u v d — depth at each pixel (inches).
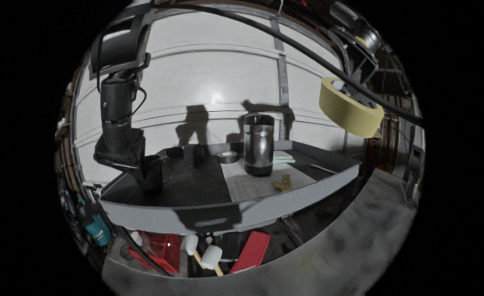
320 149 19.42
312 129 36.06
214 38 20.57
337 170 14.25
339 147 44.03
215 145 23.66
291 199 7.27
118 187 6.65
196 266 19.01
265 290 2.19
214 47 20.74
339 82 4.34
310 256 3.33
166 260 16.61
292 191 6.86
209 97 25.65
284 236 28.92
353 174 10.25
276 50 24.38
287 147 28.30
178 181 12.69
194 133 27.09
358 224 3.79
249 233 31.59
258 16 19.55
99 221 13.02
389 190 4.55
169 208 5.15
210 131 28.00
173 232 5.68
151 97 21.37
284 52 25.01
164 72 20.40
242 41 22.60
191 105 24.03
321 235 4.34
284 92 28.70
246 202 6.11
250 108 27.73
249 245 26.10
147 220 5.01
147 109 21.91
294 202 7.48
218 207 5.74
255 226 33.49
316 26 23.91
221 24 19.01
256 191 10.90
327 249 3.33
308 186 7.23
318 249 3.55
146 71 18.44
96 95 12.26
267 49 23.81
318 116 34.00
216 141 29.05
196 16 15.52
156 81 20.49
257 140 12.87
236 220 6.51
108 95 2.15
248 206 6.41
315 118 33.83
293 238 26.87
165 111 22.63
